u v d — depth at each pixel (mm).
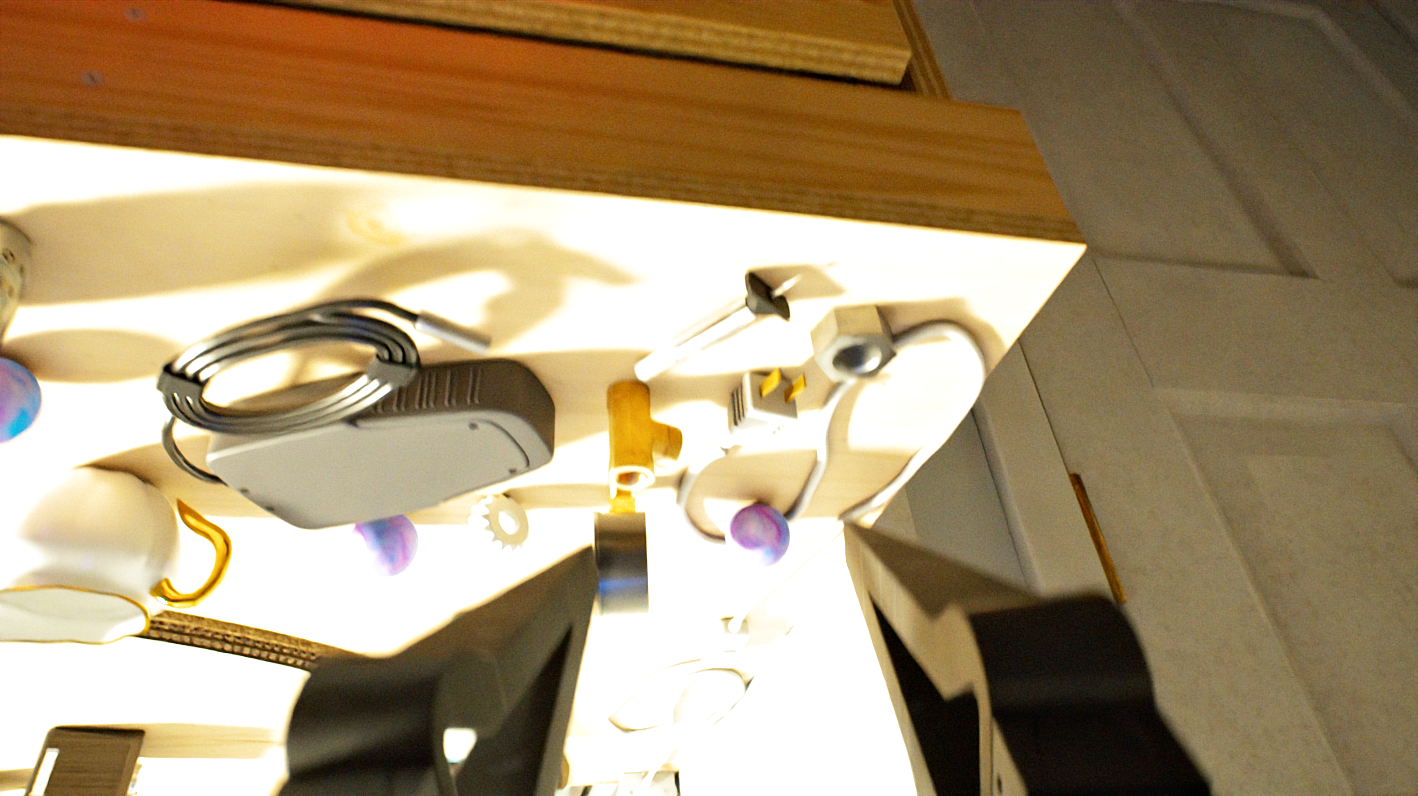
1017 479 569
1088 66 965
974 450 595
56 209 292
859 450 457
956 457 588
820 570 578
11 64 287
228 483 384
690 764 961
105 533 382
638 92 345
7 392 333
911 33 424
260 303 335
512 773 143
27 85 283
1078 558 543
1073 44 989
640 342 372
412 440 367
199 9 323
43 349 347
